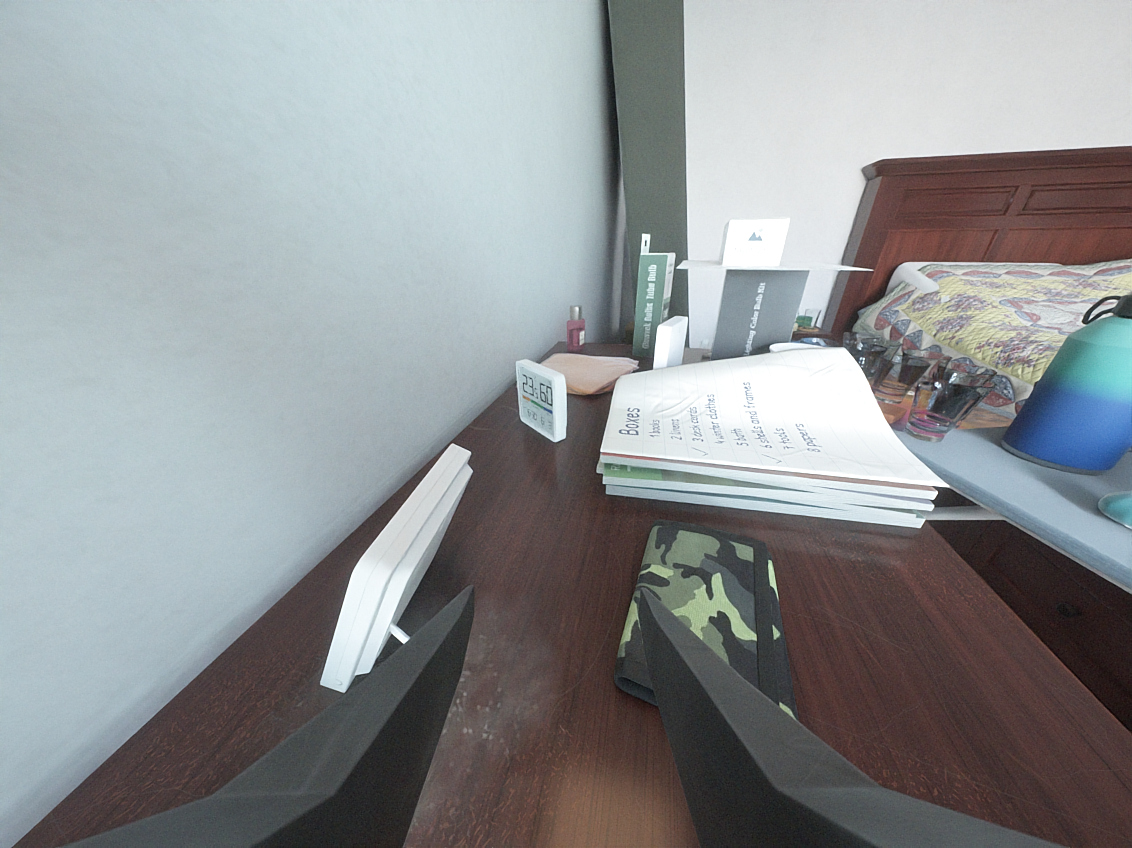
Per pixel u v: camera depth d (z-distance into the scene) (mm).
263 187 221
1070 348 522
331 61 257
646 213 1154
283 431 249
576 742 166
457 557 265
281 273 237
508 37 515
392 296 339
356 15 273
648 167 1098
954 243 1912
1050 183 1724
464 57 414
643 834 139
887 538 279
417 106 347
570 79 833
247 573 234
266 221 225
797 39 1810
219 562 218
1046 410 546
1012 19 1628
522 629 215
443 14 371
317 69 247
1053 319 1352
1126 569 385
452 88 398
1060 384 531
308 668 196
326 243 267
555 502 321
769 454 317
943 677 189
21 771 152
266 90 218
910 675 190
